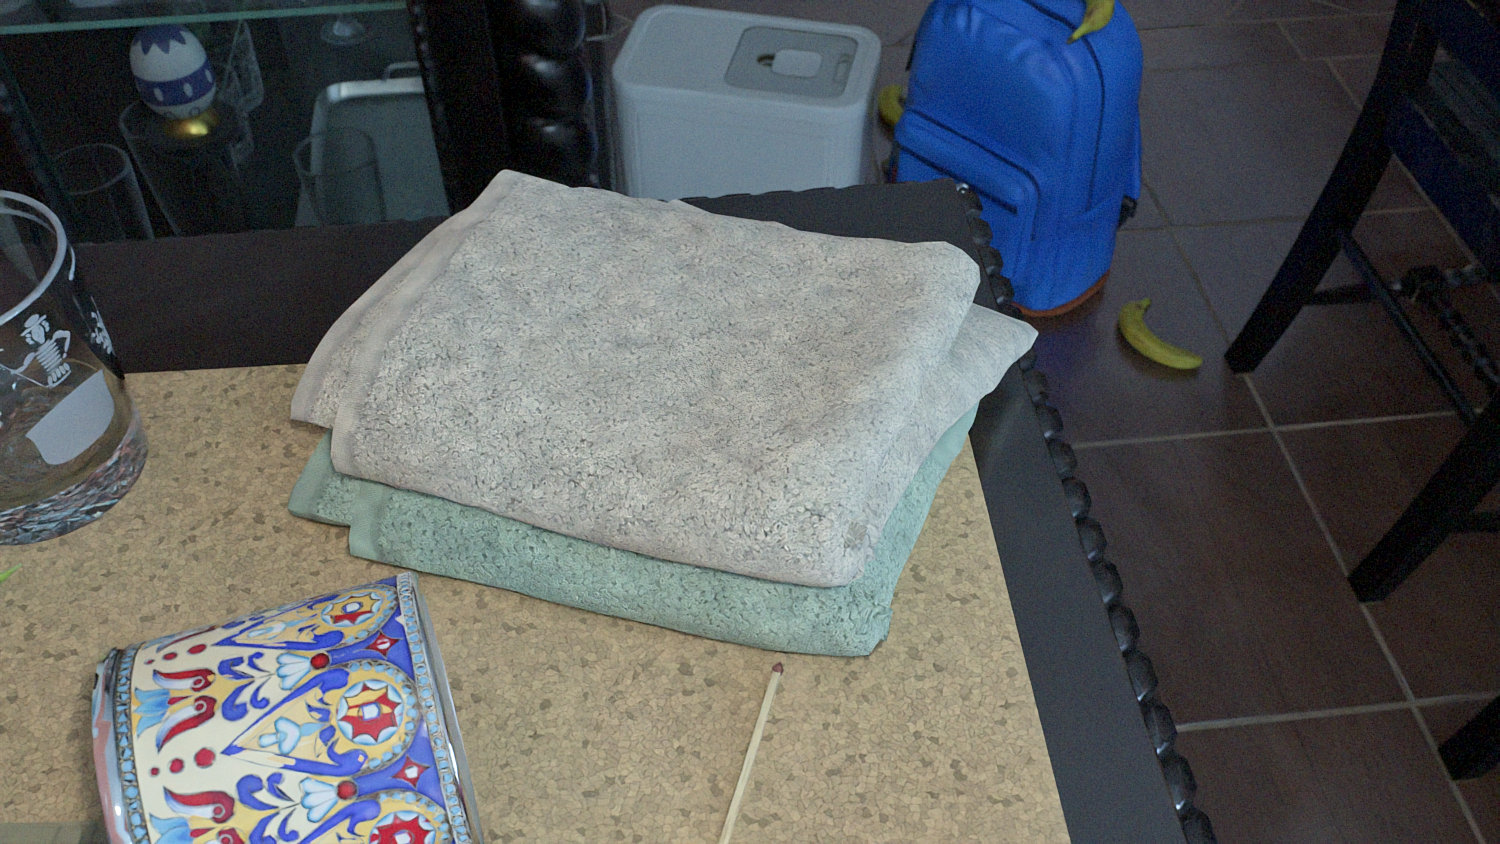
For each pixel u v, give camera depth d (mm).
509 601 463
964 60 1779
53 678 443
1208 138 2260
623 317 464
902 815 409
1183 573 1659
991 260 593
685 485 413
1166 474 1766
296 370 538
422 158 1533
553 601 451
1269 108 2317
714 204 614
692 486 412
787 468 406
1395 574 1583
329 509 469
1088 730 433
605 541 426
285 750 333
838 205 613
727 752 424
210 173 1193
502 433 434
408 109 1597
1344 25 2492
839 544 402
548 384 443
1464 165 1452
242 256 592
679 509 411
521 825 408
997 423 523
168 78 1103
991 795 414
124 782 326
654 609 436
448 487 439
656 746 425
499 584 452
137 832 324
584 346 455
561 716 433
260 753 332
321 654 346
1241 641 1593
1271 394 1862
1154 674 459
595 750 425
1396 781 1471
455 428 439
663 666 445
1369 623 1610
